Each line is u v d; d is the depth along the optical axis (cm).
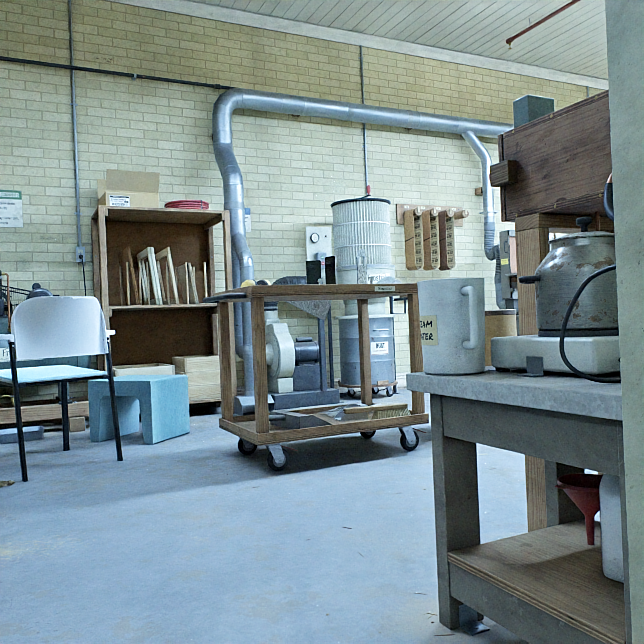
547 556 121.9
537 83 658.3
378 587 148.4
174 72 490.2
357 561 164.9
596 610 99.2
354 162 559.6
